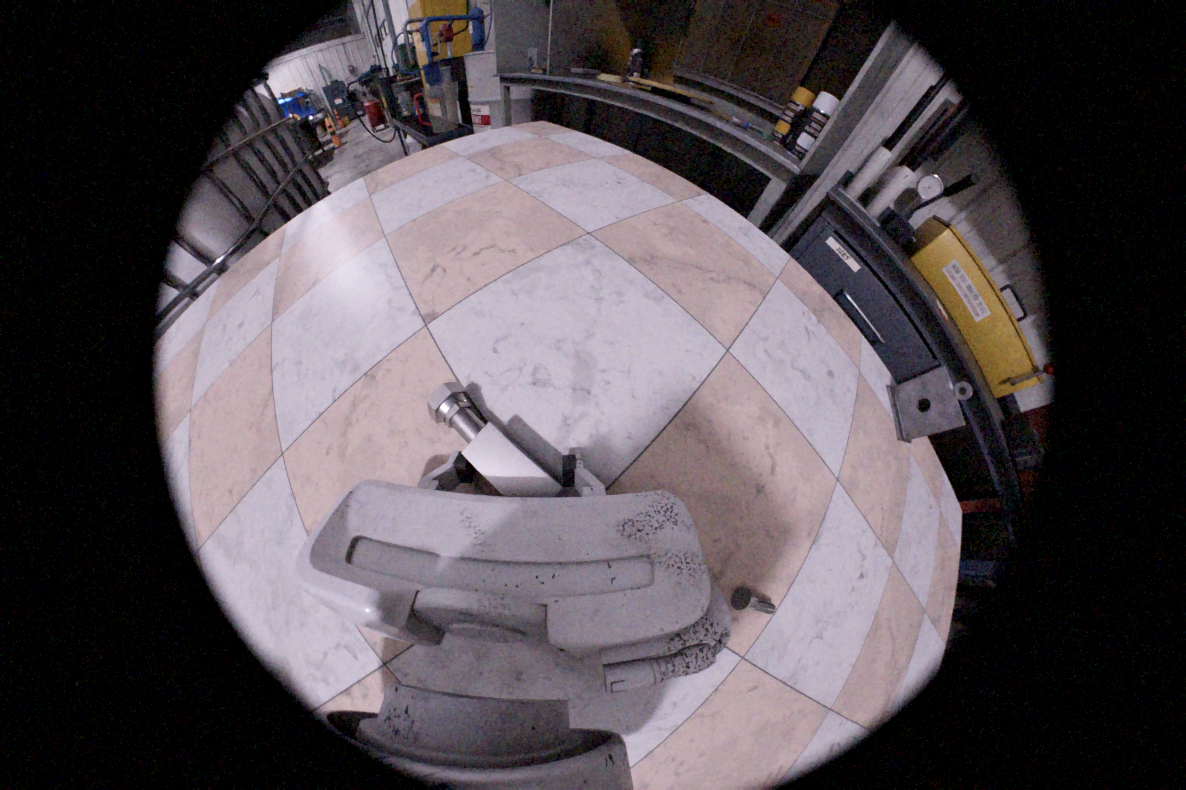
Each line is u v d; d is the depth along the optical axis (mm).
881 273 315
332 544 54
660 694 95
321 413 143
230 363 120
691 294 266
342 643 66
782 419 218
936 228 279
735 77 456
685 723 79
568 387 199
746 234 368
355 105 3437
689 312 254
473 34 529
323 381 155
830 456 208
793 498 183
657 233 309
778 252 369
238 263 178
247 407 114
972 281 228
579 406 193
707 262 301
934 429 185
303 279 195
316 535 52
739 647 116
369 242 237
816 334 289
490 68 685
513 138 442
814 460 203
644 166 429
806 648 110
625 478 175
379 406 161
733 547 159
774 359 249
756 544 161
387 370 175
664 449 189
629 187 365
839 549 160
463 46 1023
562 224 287
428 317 204
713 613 66
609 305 240
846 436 223
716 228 351
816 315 310
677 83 609
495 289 229
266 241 213
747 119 561
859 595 134
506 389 189
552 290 237
